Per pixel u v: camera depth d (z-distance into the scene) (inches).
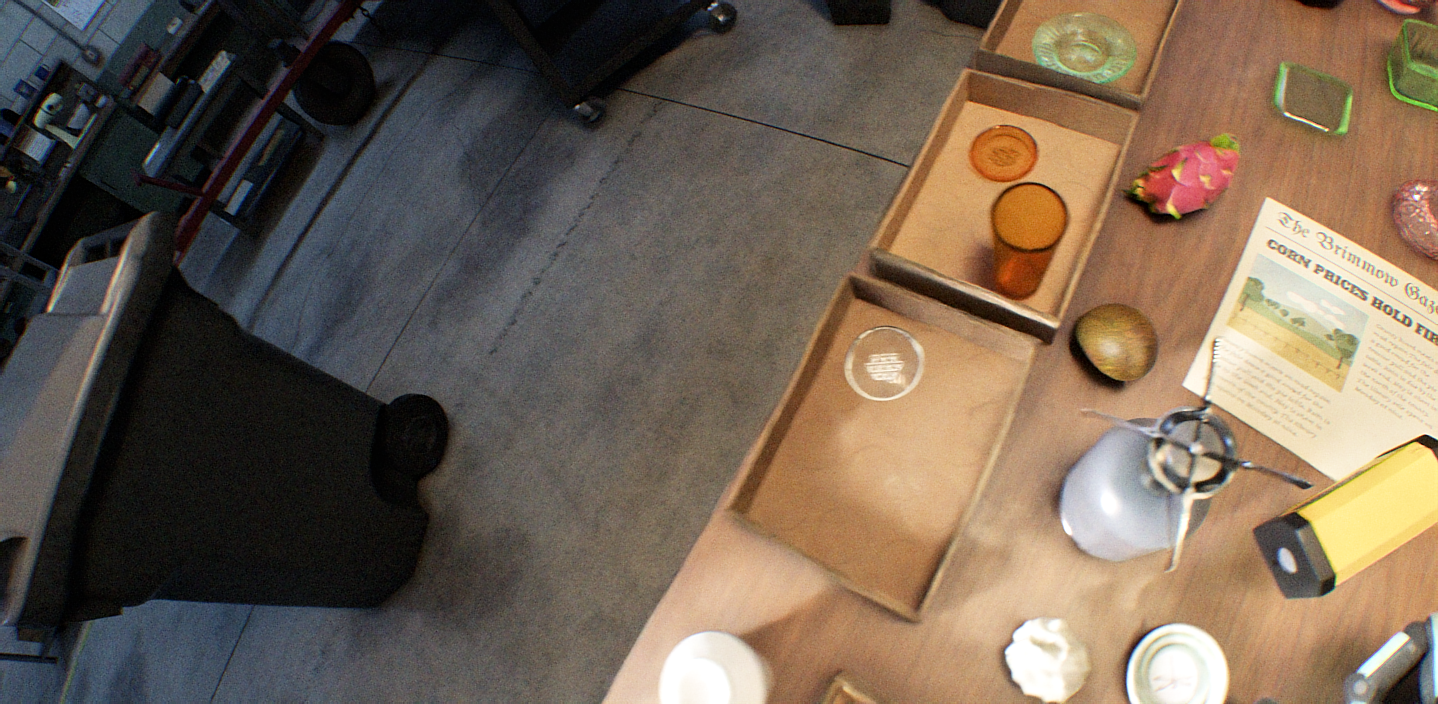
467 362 76.57
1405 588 16.42
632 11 79.19
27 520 28.93
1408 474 12.38
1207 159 21.11
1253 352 21.15
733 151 73.15
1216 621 18.82
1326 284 20.74
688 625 25.58
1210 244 23.23
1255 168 23.46
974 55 30.76
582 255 75.72
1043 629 19.23
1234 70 25.28
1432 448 12.26
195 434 41.90
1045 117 27.59
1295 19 24.89
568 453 66.12
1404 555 16.77
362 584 61.95
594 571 60.20
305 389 52.83
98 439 33.18
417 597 66.82
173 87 92.62
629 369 67.11
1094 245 25.08
